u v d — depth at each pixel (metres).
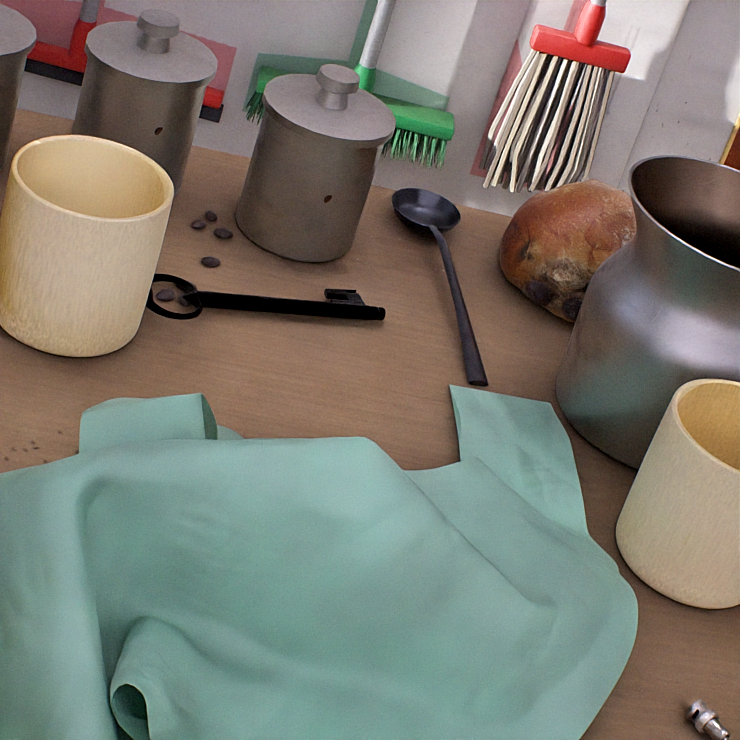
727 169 0.842
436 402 0.827
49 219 0.726
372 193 0.991
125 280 0.752
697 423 0.772
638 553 0.746
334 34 2.430
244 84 2.470
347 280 0.900
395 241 0.951
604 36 2.447
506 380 0.862
